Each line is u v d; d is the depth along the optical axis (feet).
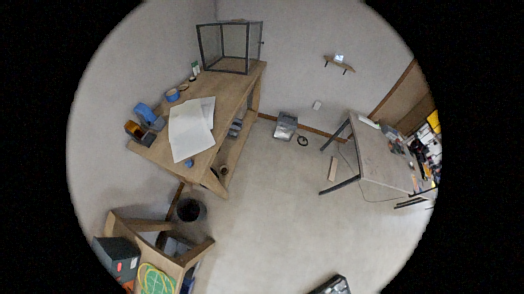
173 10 1.274
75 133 0.663
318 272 2.892
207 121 1.922
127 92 1.409
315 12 1.834
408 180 2.180
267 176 4.690
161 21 1.240
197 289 2.429
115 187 1.534
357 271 2.672
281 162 5.016
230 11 2.308
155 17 1.071
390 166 2.398
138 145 1.714
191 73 2.931
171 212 3.651
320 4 1.581
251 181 4.559
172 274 1.072
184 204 3.468
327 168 4.992
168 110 2.157
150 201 2.623
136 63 1.318
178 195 3.985
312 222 3.870
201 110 2.033
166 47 1.745
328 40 2.403
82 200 0.793
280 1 1.830
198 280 2.623
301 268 3.022
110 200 1.399
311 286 2.617
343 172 4.929
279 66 3.724
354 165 5.148
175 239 2.826
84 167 0.871
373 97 3.188
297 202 4.240
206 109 2.085
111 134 1.333
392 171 2.317
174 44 1.889
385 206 4.037
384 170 2.320
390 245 2.968
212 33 2.841
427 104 2.101
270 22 2.467
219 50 3.622
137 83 1.538
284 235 3.644
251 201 4.195
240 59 3.545
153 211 2.758
